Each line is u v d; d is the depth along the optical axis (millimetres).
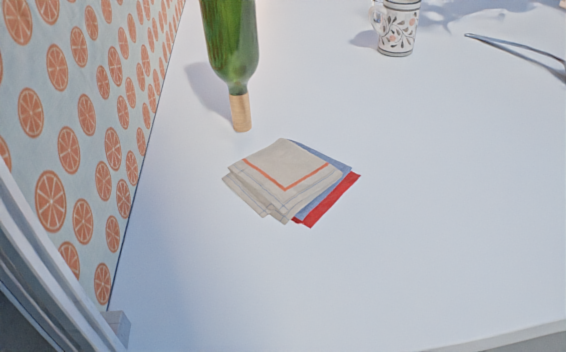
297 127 620
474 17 965
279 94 701
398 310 375
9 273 219
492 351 848
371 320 369
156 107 677
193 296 397
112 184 439
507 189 493
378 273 408
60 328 269
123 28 528
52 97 317
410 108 647
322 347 351
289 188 494
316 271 413
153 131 628
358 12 1004
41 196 287
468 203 478
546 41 857
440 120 617
